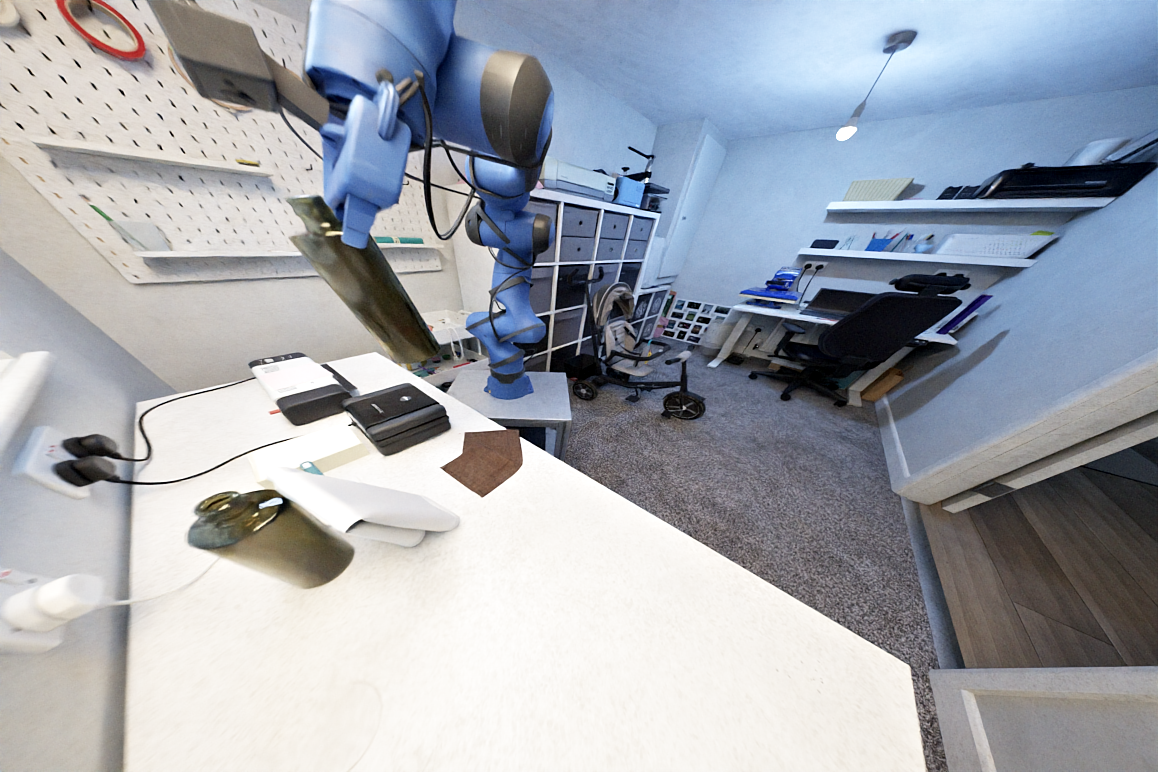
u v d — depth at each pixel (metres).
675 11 1.025
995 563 1.048
